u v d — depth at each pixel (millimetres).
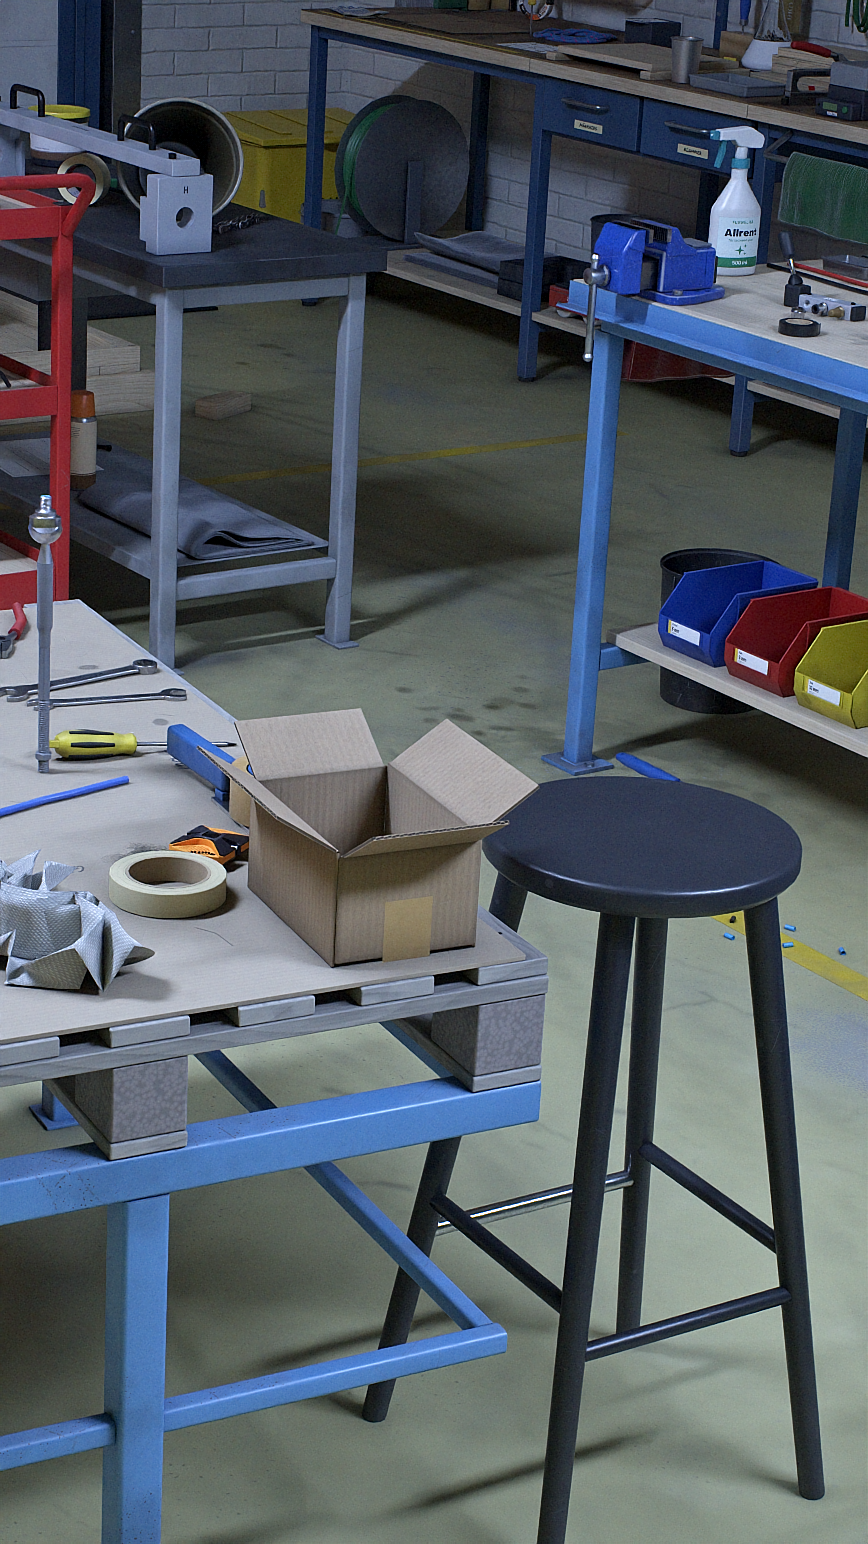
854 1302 3587
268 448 7441
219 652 5855
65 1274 3549
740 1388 3389
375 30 8567
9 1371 3340
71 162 5929
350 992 2670
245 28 9697
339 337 5740
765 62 7894
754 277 5167
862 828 5121
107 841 2936
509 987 2724
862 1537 3125
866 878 4901
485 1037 2731
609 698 5716
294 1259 3612
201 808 3036
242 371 8257
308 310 9115
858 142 7023
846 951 4606
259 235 5751
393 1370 2825
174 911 2758
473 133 9354
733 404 7601
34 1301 3486
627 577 6516
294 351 8542
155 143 5548
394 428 7716
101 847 2921
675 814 3045
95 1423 2689
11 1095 3987
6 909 2628
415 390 8149
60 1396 3297
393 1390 3346
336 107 9904
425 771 2819
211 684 5666
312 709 5559
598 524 5175
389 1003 2666
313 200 9061
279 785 2820
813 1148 3967
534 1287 3009
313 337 8740
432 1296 2967
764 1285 3614
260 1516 3102
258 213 5990
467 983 2716
